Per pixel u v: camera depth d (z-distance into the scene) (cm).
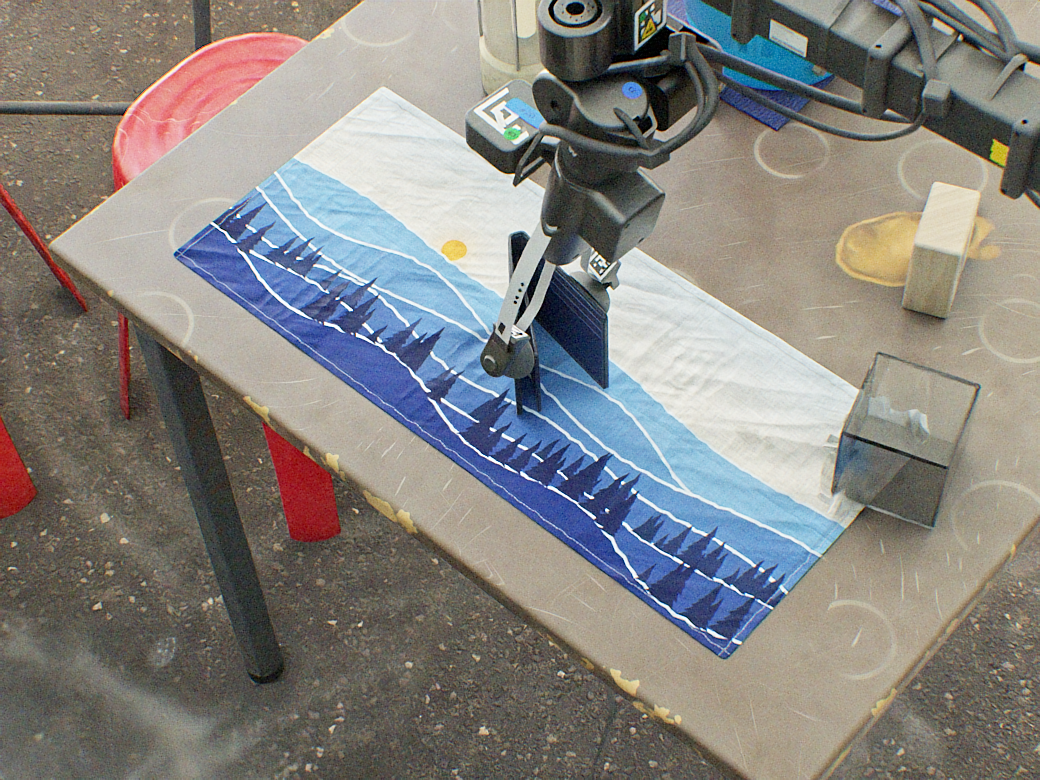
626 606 135.9
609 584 137.0
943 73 106.5
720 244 154.6
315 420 146.6
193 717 214.7
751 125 161.9
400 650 218.4
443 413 146.2
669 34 116.4
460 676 216.2
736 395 145.7
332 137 163.4
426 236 156.4
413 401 147.0
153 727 214.4
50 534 229.8
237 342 151.3
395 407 146.8
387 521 228.5
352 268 154.9
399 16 171.6
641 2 112.6
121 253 157.2
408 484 142.8
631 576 137.2
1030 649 214.6
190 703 215.9
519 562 138.4
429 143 162.4
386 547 226.4
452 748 211.1
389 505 142.0
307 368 149.5
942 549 137.3
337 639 219.7
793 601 135.5
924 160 158.7
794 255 153.5
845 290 151.2
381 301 152.8
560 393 146.6
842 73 111.1
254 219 158.5
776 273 152.6
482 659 217.3
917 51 107.6
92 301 250.3
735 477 141.5
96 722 215.1
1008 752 207.6
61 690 217.7
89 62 275.9
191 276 155.4
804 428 143.8
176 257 156.5
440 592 222.6
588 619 135.5
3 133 268.6
